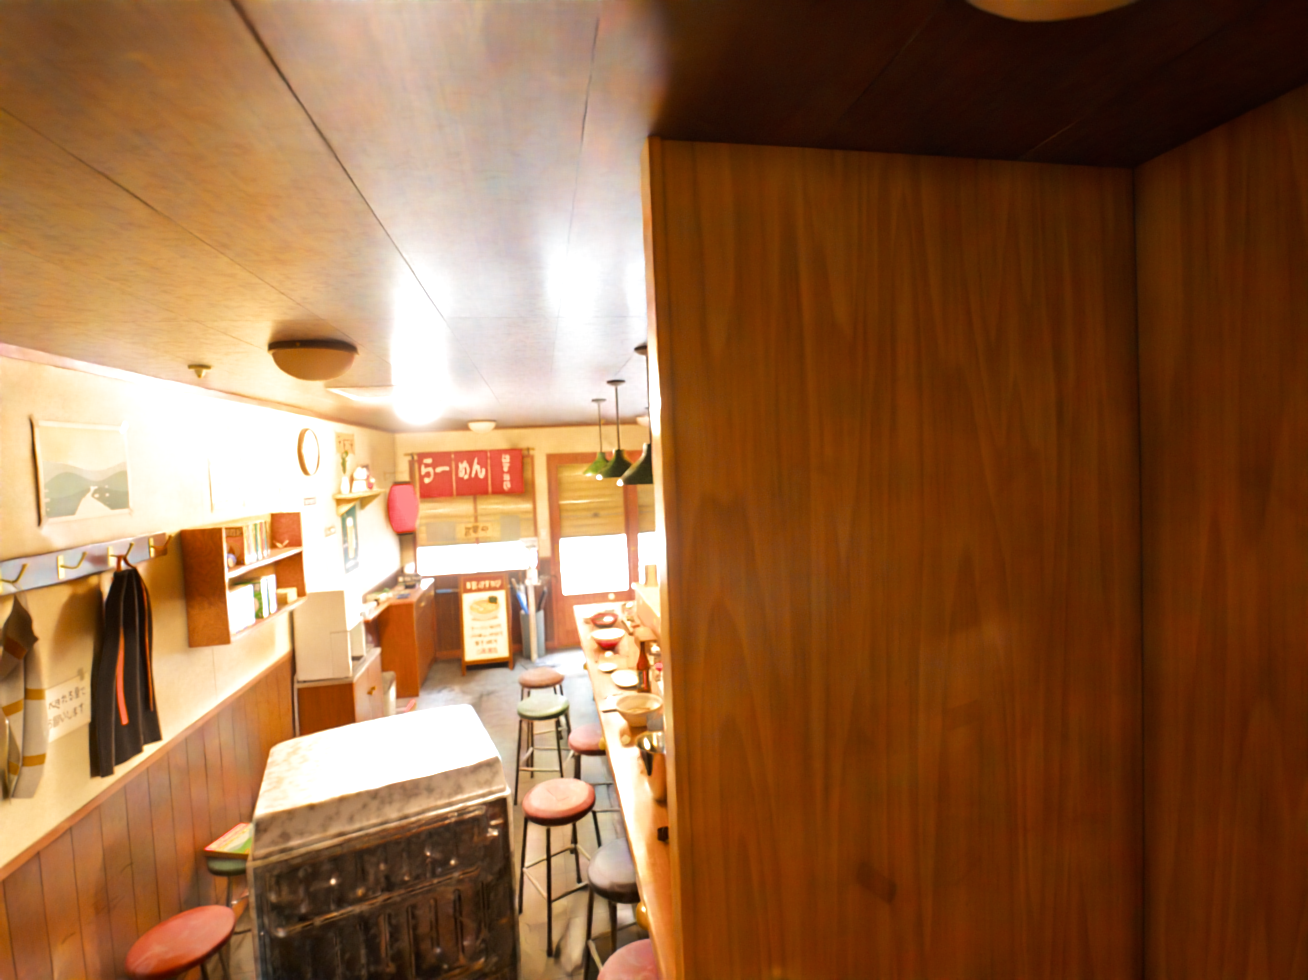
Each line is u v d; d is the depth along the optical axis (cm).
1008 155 81.6
